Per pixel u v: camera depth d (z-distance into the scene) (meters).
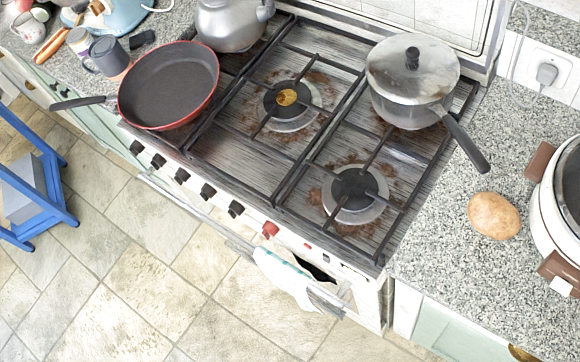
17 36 1.406
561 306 0.705
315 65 1.103
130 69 1.107
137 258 1.941
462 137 0.769
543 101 0.891
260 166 1.002
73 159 2.286
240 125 1.065
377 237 0.875
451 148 0.929
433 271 0.785
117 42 1.096
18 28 1.264
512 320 0.716
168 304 1.815
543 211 0.670
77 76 1.222
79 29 1.195
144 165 1.868
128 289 1.881
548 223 0.657
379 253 0.826
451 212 0.827
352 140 0.985
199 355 1.693
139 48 1.215
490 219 0.745
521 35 0.812
